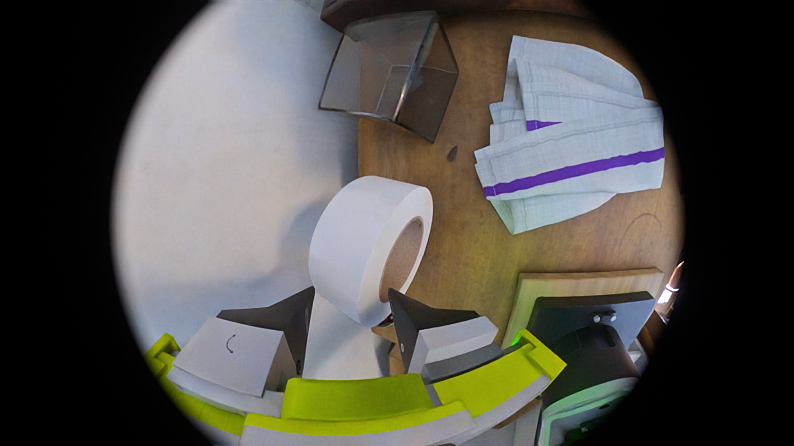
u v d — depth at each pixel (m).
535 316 0.109
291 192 0.165
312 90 0.156
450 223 0.161
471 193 0.144
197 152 0.074
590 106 0.060
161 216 0.054
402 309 0.087
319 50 0.142
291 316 0.062
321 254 0.088
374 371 0.398
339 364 0.259
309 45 0.128
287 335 0.052
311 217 0.194
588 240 0.096
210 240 0.093
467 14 0.089
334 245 0.085
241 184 0.115
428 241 0.177
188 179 0.071
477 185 0.140
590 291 0.089
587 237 0.096
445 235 0.166
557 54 0.063
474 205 0.145
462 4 0.067
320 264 0.089
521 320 0.129
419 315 0.078
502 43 0.088
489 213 0.140
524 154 0.102
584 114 0.066
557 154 0.086
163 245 0.055
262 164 0.130
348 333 0.280
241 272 0.120
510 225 0.131
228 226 0.108
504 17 0.075
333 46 0.156
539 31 0.065
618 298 0.067
